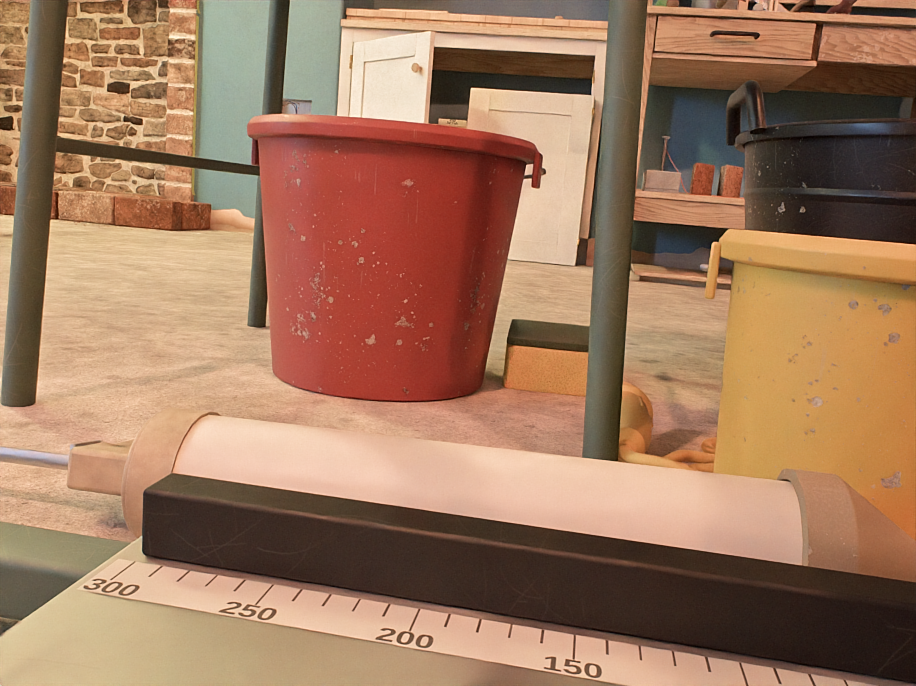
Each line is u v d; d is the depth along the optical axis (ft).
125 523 1.427
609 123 1.745
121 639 0.716
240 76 10.142
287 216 2.376
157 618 0.755
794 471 1.196
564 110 9.423
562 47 9.412
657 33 7.432
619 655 0.758
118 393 2.269
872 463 1.319
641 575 0.781
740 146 2.828
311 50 9.938
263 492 0.879
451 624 0.787
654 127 9.389
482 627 0.787
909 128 2.098
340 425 2.143
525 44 9.478
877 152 2.190
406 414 2.309
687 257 9.547
